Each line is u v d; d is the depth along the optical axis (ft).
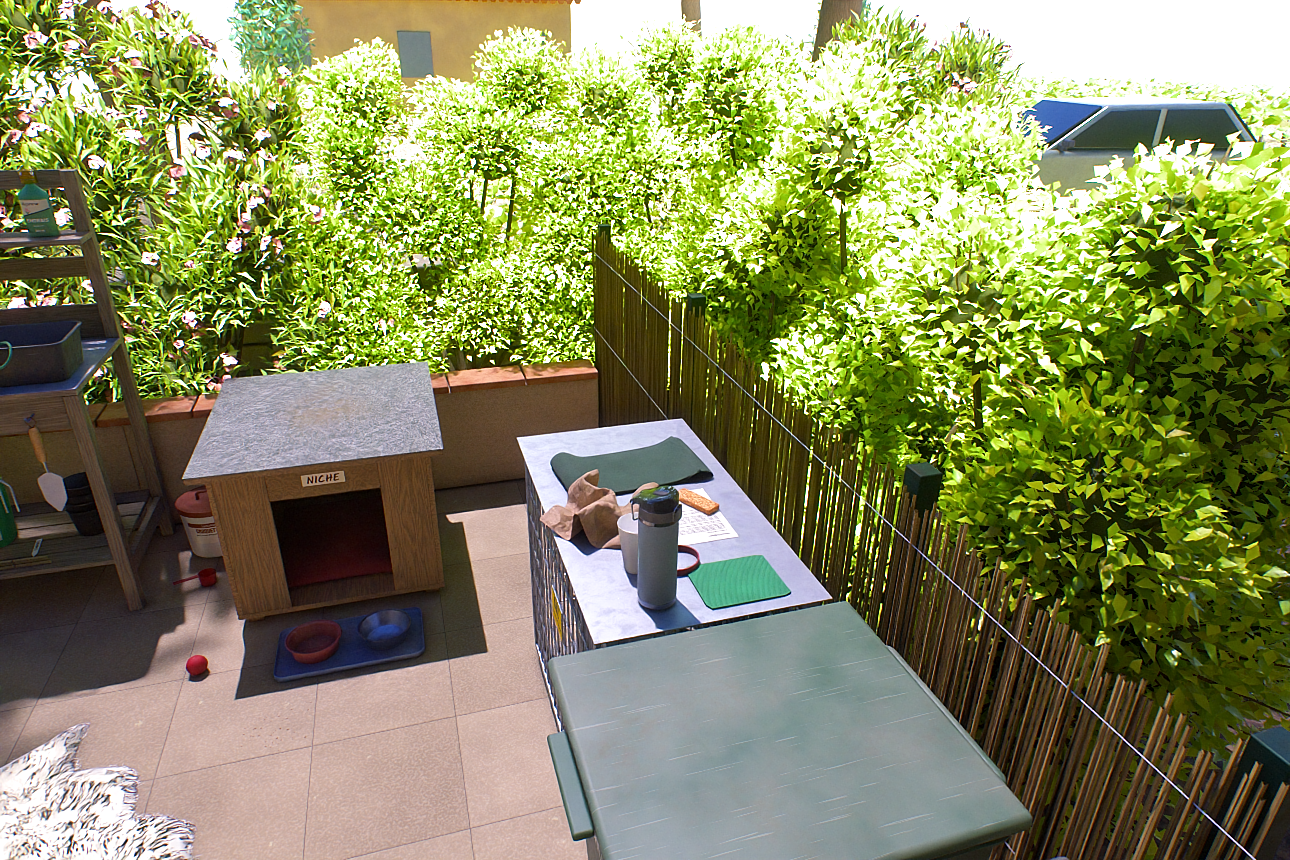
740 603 5.414
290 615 9.253
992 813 3.490
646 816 3.449
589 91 12.768
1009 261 5.218
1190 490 4.717
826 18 17.860
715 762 3.717
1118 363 5.748
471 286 12.497
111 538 8.865
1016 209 5.476
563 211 12.572
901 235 6.041
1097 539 4.631
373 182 11.809
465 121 12.146
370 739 7.616
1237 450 6.075
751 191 9.746
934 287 5.725
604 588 5.560
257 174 11.159
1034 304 5.615
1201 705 5.162
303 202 11.608
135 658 8.567
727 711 4.006
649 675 4.228
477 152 11.711
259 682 8.274
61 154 10.393
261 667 8.474
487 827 6.774
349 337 11.935
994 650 4.242
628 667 4.281
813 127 7.302
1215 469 5.962
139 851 6.347
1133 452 5.039
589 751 3.764
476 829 6.755
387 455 8.450
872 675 4.254
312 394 9.882
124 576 9.082
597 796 3.538
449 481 11.949
